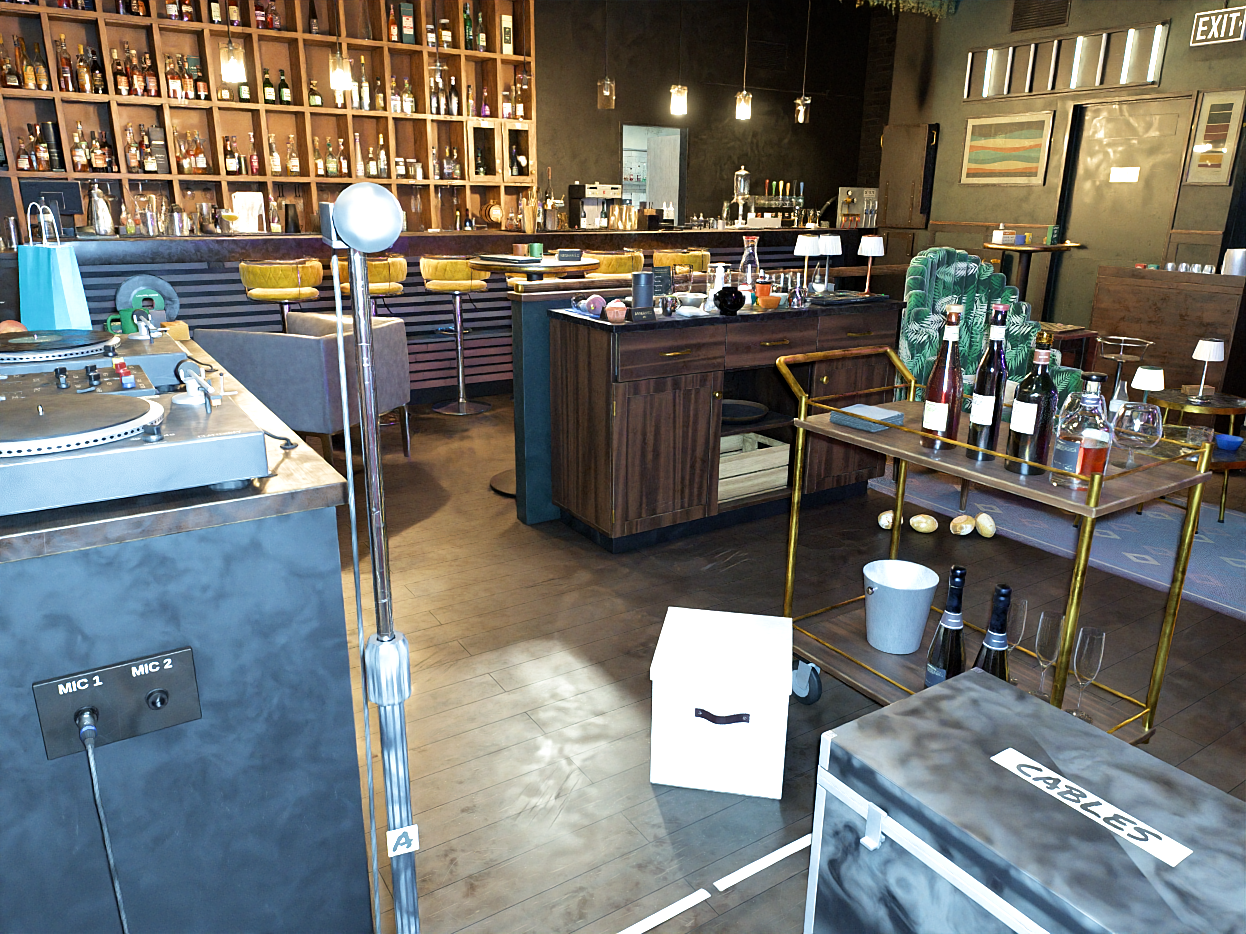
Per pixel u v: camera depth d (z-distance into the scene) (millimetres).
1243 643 2776
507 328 6139
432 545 3468
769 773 2014
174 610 1290
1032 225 7095
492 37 7816
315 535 1378
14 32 6225
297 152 7424
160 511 1234
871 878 1443
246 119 7154
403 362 4424
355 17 7403
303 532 1366
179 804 1368
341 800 1523
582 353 3284
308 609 1402
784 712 1961
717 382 3391
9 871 1257
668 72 9213
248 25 6787
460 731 2272
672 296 3403
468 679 2516
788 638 2125
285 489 1328
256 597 1352
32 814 1255
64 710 1232
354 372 4027
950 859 1295
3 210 6445
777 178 10365
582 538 3557
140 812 1338
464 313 5923
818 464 3831
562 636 2767
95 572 1219
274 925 1514
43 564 1182
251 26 6718
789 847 1880
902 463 2466
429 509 3861
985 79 7213
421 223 8074
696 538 3572
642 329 3119
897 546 2539
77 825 1292
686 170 9633
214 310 5081
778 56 9926
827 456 3850
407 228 7821
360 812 1550
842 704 2415
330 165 7295
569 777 2098
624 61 8906
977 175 7451
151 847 1361
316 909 1551
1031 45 6852
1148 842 1247
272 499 1314
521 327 3454
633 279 3185
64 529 1174
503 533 3599
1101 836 1258
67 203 4718
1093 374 1650
